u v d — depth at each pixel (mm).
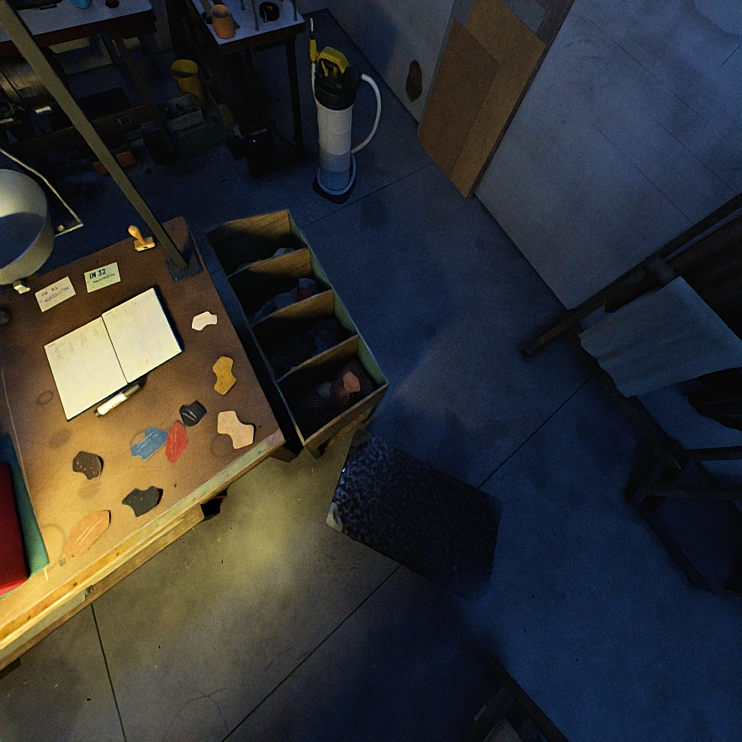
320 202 2174
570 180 1744
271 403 1665
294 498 1523
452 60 1999
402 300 1980
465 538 1227
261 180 2180
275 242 1332
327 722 1259
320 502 1530
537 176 1898
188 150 2159
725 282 1239
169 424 765
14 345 786
